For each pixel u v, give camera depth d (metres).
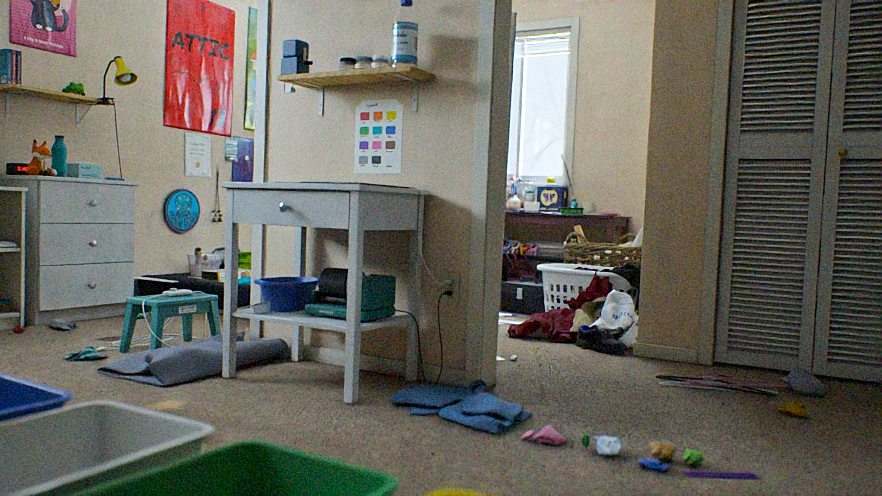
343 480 1.081
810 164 2.944
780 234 3.004
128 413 1.335
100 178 3.726
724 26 3.048
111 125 4.140
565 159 5.442
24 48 3.680
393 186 2.445
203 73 4.699
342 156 2.809
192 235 4.704
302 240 2.855
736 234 3.100
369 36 2.732
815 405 2.495
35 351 2.875
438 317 2.509
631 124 5.205
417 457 1.814
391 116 2.691
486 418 2.054
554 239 5.517
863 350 2.879
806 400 2.562
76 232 3.556
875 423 2.295
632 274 3.838
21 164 3.568
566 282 4.038
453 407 2.168
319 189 2.315
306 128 2.893
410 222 2.542
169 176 4.516
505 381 2.673
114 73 4.137
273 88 2.973
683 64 3.145
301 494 1.120
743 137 3.062
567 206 5.459
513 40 2.993
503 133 2.574
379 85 2.715
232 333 2.553
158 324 2.831
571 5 5.402
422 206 2.596
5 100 3.612
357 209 2.256
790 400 2.552
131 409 1.332
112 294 3.753
